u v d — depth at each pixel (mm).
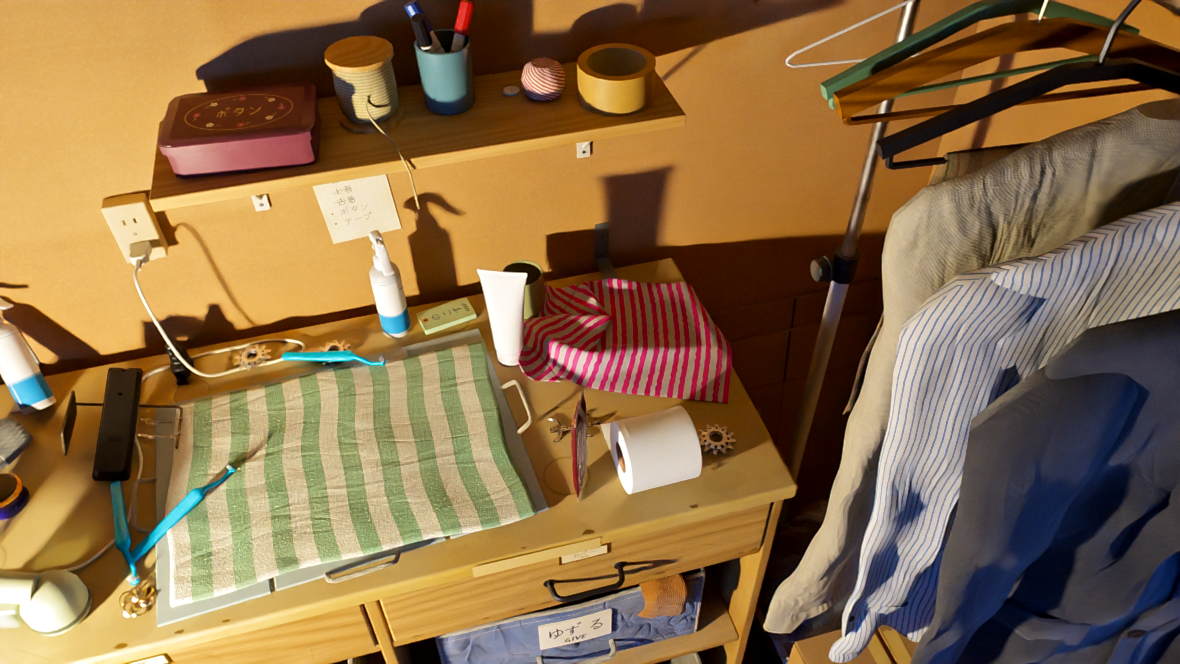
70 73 1072
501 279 1229
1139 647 949
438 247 1402
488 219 1390
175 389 1305
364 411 1259
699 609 1434
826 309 1426
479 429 1231
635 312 1407
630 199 1439
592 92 1120
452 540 1115
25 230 1195
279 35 1108
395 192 1311
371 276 1296
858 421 953
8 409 1281
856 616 1060
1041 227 786
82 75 1077
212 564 1084
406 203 1329
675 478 1128
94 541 1121
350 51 1075
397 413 1256
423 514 1132
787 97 1384
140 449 1222
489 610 1199
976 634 973
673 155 1402
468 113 1141
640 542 1183
